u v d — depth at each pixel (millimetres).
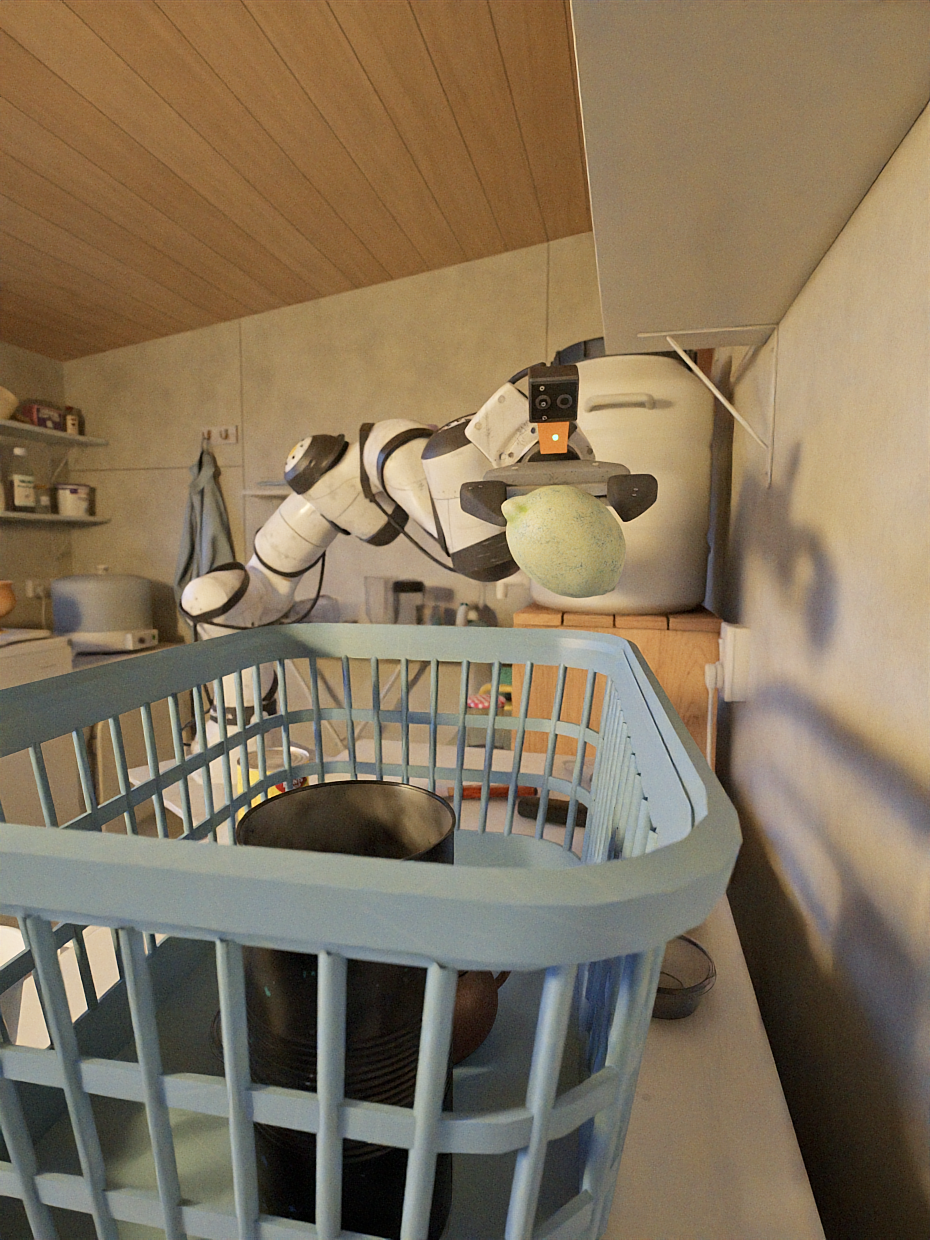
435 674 677
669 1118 382
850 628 541
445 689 2469
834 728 574
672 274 690
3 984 349
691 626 1059
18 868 185
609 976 346
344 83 1413
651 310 795
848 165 493
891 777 451
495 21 1300
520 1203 206
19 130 1434
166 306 2366
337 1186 209
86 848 183
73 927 398
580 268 2216
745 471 1046
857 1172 491
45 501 2518
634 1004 208
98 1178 228
